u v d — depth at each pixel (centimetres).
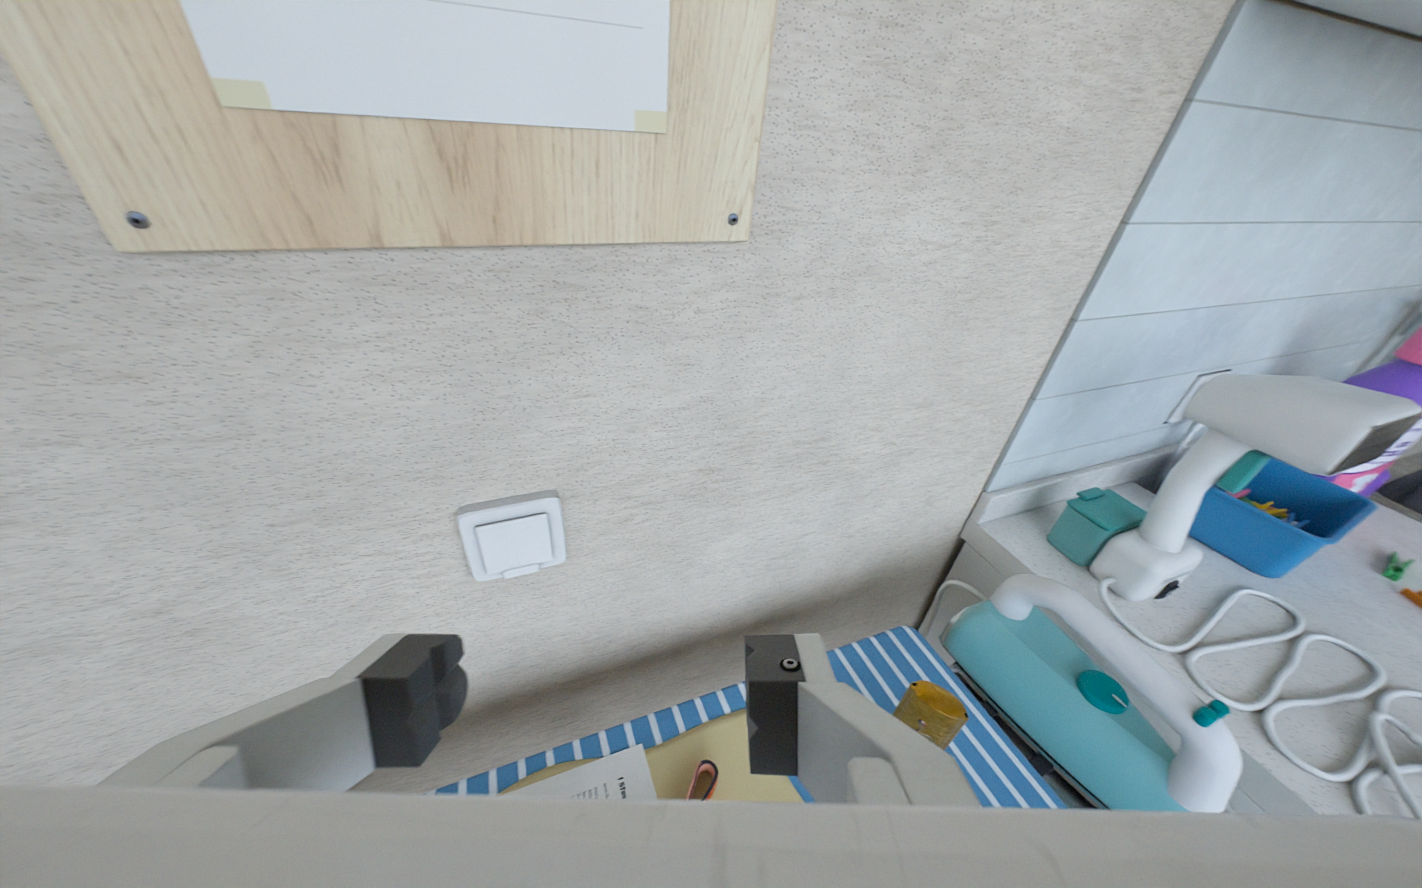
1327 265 67.5
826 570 65.5
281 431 31.4
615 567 50.0
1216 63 41.3
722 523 52.3
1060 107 39.1
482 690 53.2
